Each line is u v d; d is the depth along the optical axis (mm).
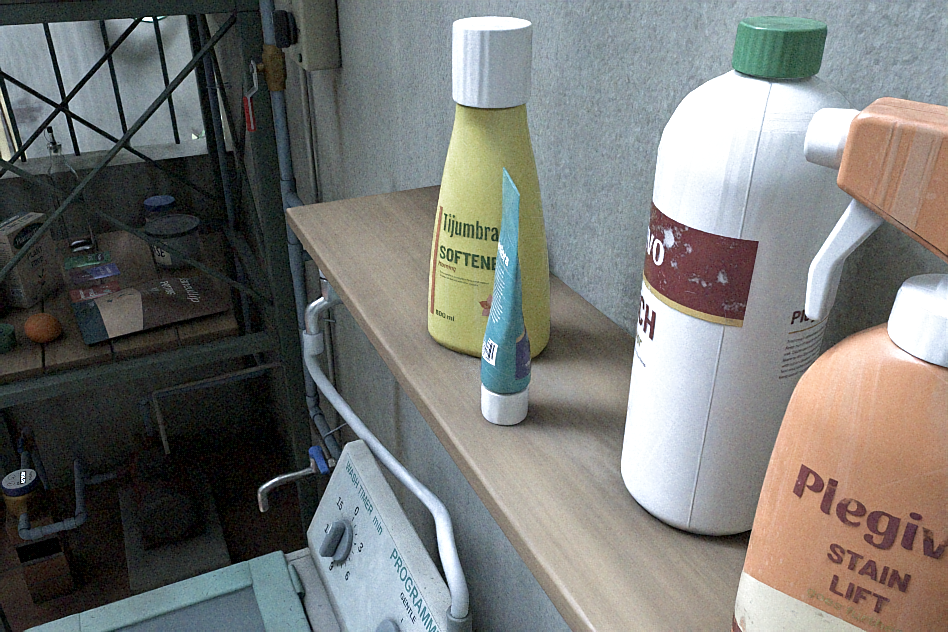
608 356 558
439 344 572
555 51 605
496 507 434
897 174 226
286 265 1604
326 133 1263
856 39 370
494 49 458
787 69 316
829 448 262
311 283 1611
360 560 962
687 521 402
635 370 402
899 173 226
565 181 630
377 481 992
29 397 1507
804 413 269
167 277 1861
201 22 1915
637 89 524
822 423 262
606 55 547
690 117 332
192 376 2454
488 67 463
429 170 892
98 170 1392
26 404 2276
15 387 1503
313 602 1037
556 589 383
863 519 261
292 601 1016
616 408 504
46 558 1997
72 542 2231
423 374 538
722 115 320
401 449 1245
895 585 263
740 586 322
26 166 2080
